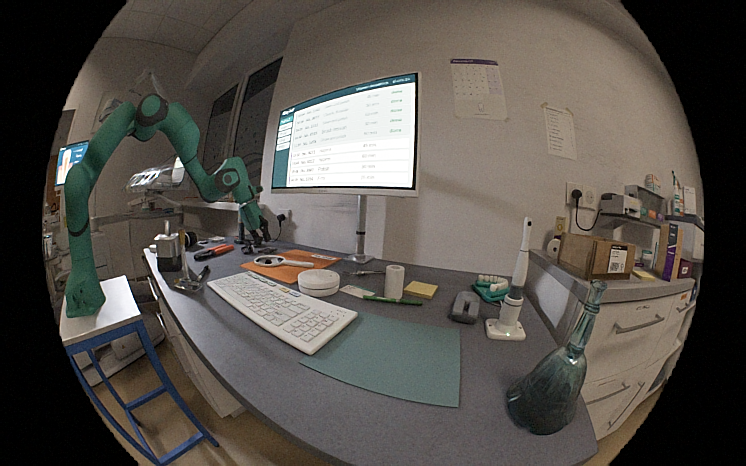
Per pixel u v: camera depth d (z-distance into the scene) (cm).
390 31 73.0
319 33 88.5
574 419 7.4
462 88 65.5
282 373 21.4
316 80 90.8
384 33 74.3
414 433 13.9
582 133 46.9
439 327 35.6
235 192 66.8
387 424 15.3
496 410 14.9
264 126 138.7
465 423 14.2
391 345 30.3
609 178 42.9
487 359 25.1
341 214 90.2
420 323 37.7
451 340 31.2
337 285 50.0
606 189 44.4
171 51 92.3
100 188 63.0
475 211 69.3
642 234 33.2
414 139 43.9
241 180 66.8
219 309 32.5
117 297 22.8
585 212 50.5
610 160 41.4
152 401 28.2
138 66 57.9
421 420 15.7
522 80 54.8
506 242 65.5
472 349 28.3
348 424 15.1
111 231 83.4
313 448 11.5
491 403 16.3
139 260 121.6
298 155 61.5
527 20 44.2
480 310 41.9
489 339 30.4
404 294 51.5
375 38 76.3
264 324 30.2
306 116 59.3
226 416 50.2
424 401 18.4
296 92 96.4
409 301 45.5
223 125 167.5
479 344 29.4
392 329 35.1
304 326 31.5
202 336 23.0
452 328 35.4
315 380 21.4
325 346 28.7
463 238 71.7
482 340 30.5
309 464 39.8
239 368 19.8
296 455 43.0
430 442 12.4
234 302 34.9
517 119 58.9
